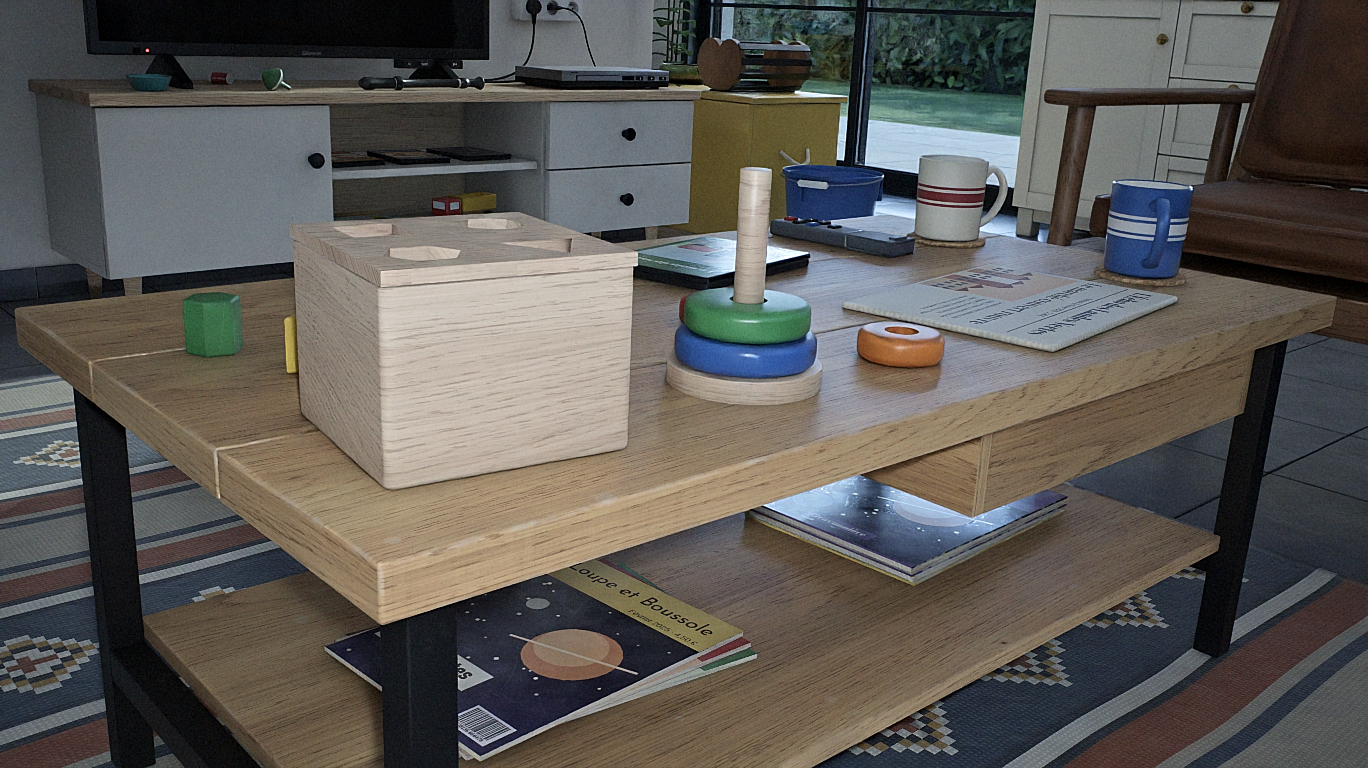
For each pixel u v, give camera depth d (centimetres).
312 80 302.4
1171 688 131.1
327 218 274.7
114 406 82.1
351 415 67.4
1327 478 198.7
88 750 111.5
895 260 135.6
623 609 108.8
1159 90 212.1
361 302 63.8
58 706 118.2
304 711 93.2
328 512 61.5
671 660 100.5
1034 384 90.8
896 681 101.5
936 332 94.7
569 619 106.5
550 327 67.1
